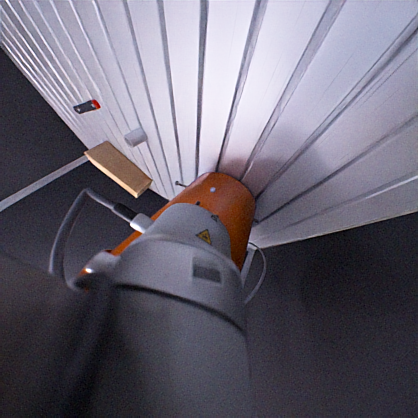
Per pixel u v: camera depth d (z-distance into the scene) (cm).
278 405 15.2
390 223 15.1
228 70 12.7
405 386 8.4
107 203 7.1
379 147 11.3
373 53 8.0
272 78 11.5
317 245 24.0
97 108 28.4
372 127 10.6
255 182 22.8
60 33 18.8
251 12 9.2
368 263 15.1
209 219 9.2
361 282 14.8
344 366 12.1
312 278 21.2
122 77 19.9
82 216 48.3
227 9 9.7
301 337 17.6
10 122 38.0
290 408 14.0
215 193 20.6
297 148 15.0
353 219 18.3
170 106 19.5
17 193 46.7
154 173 43.0
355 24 7.5
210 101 16.0
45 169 51.2
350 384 11.0
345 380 11.5
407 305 10.6
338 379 12.0
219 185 22.0
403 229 13.6
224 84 13.8
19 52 28.3
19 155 43.1
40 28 19.9
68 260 40.5
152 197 57.7
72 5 14.9
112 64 18.7
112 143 41.6
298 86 11.1
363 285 14.4
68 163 57.2
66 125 50.3
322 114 11.7
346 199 16.6
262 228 34.4
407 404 7.8
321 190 17.5
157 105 20.6
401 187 12.5
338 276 17.6
